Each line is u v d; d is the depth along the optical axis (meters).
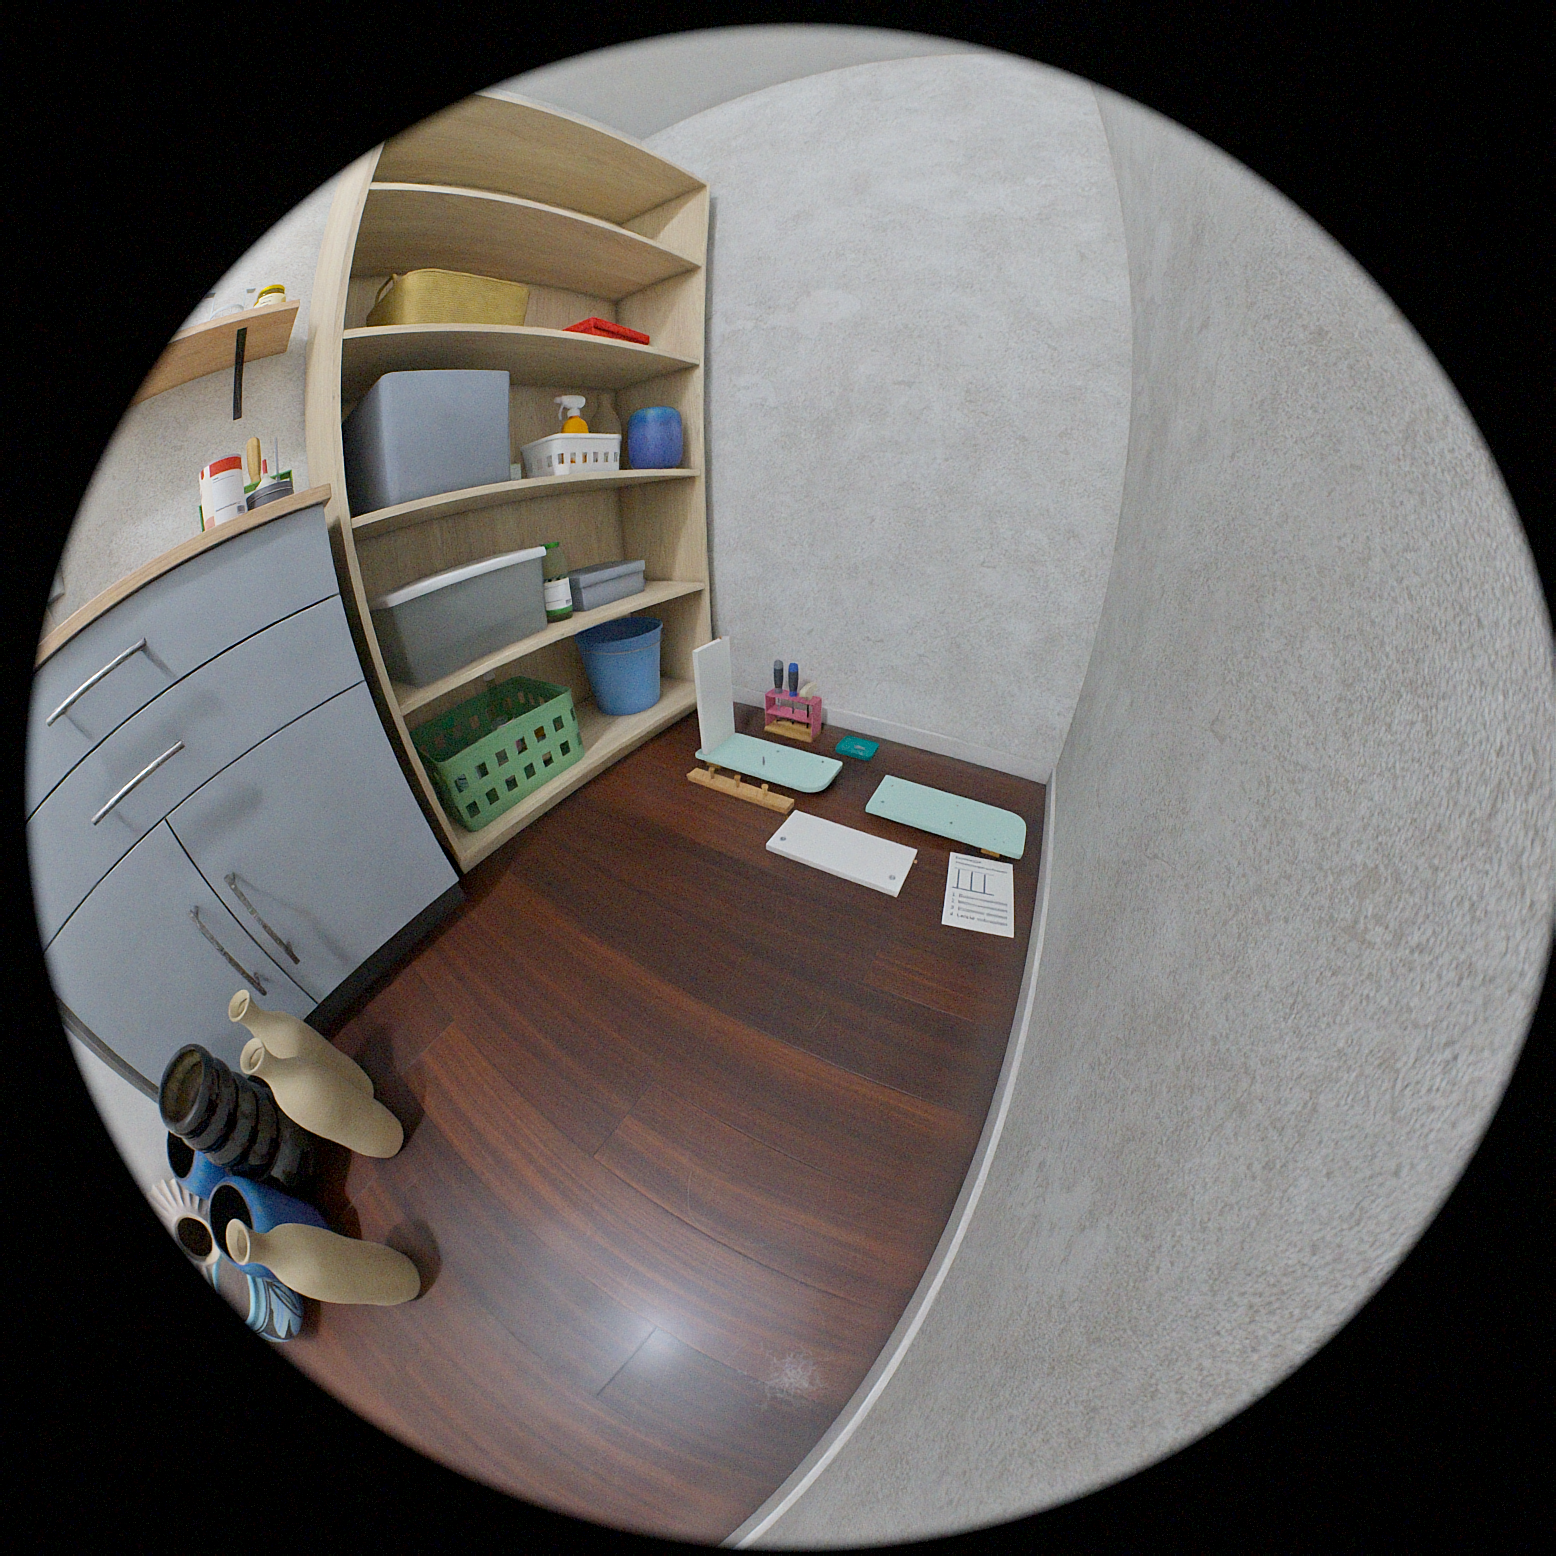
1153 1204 0.130
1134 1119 0.206
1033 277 0.485
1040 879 0.883
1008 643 1.073
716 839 1.018
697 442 1.052
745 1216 0.408
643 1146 0.480
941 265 0.553
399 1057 0.500
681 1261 0.345
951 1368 0.143
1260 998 0.142
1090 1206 0.184
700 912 0.846
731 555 1.306
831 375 0.861
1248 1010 0.149
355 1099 0.328
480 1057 0.546
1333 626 0.126
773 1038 0.640
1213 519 0.289
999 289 0.544
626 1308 0.274
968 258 0.513
